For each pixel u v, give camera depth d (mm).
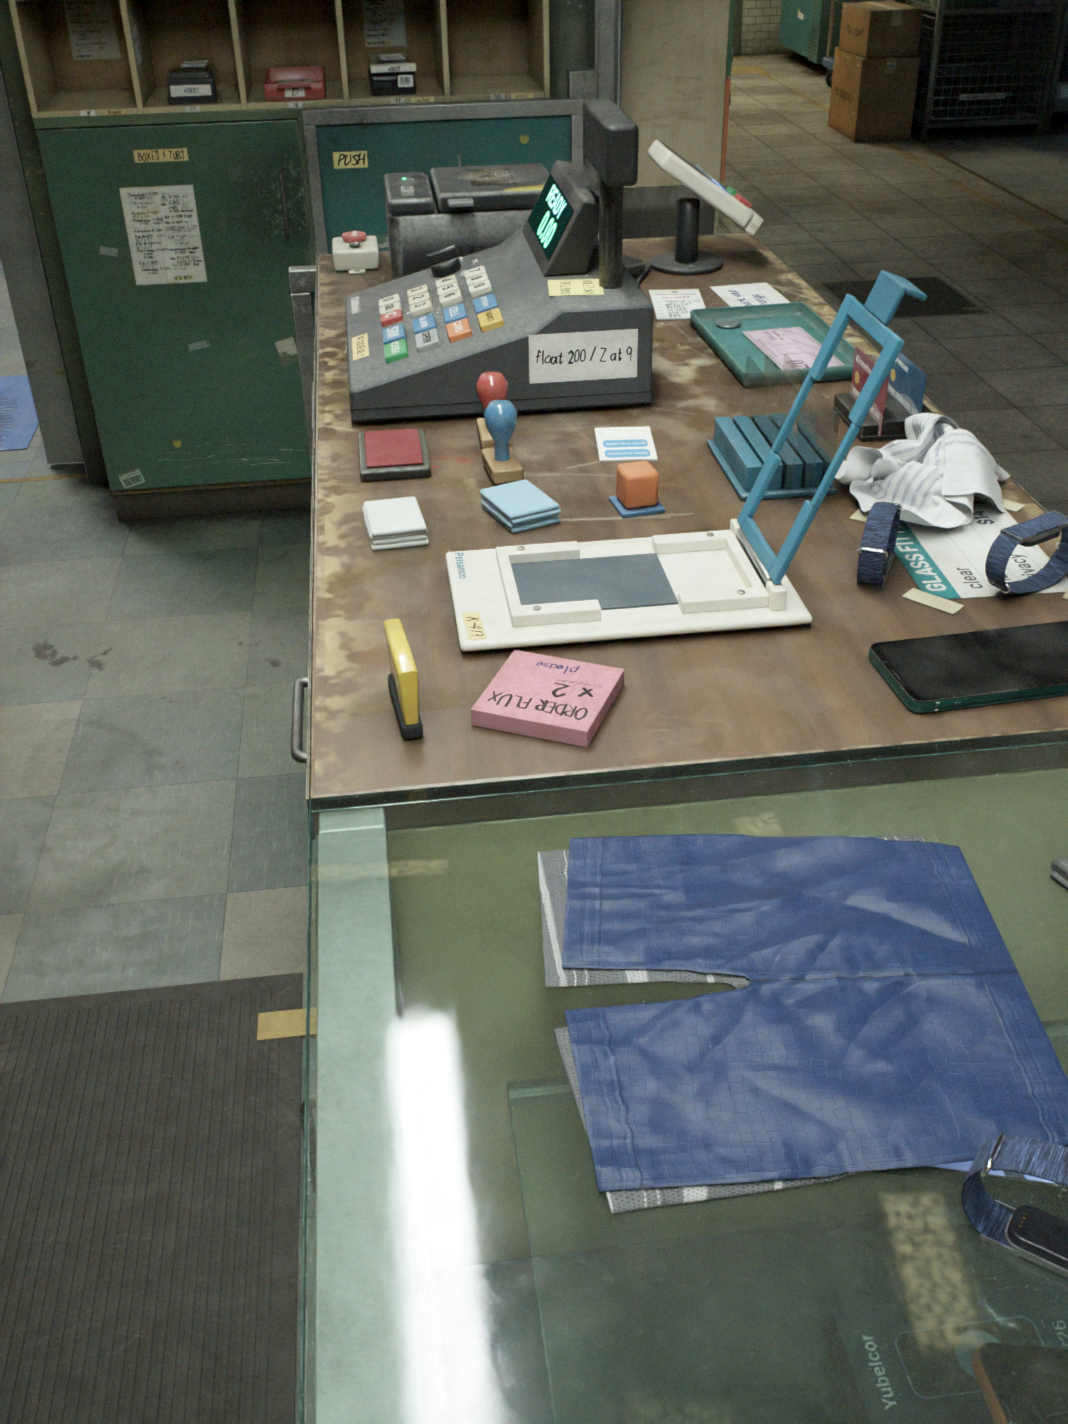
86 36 2887
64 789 2341
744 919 677
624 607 932
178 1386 1438
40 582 2986
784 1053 603
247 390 3084
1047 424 3662
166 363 3027
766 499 1102
